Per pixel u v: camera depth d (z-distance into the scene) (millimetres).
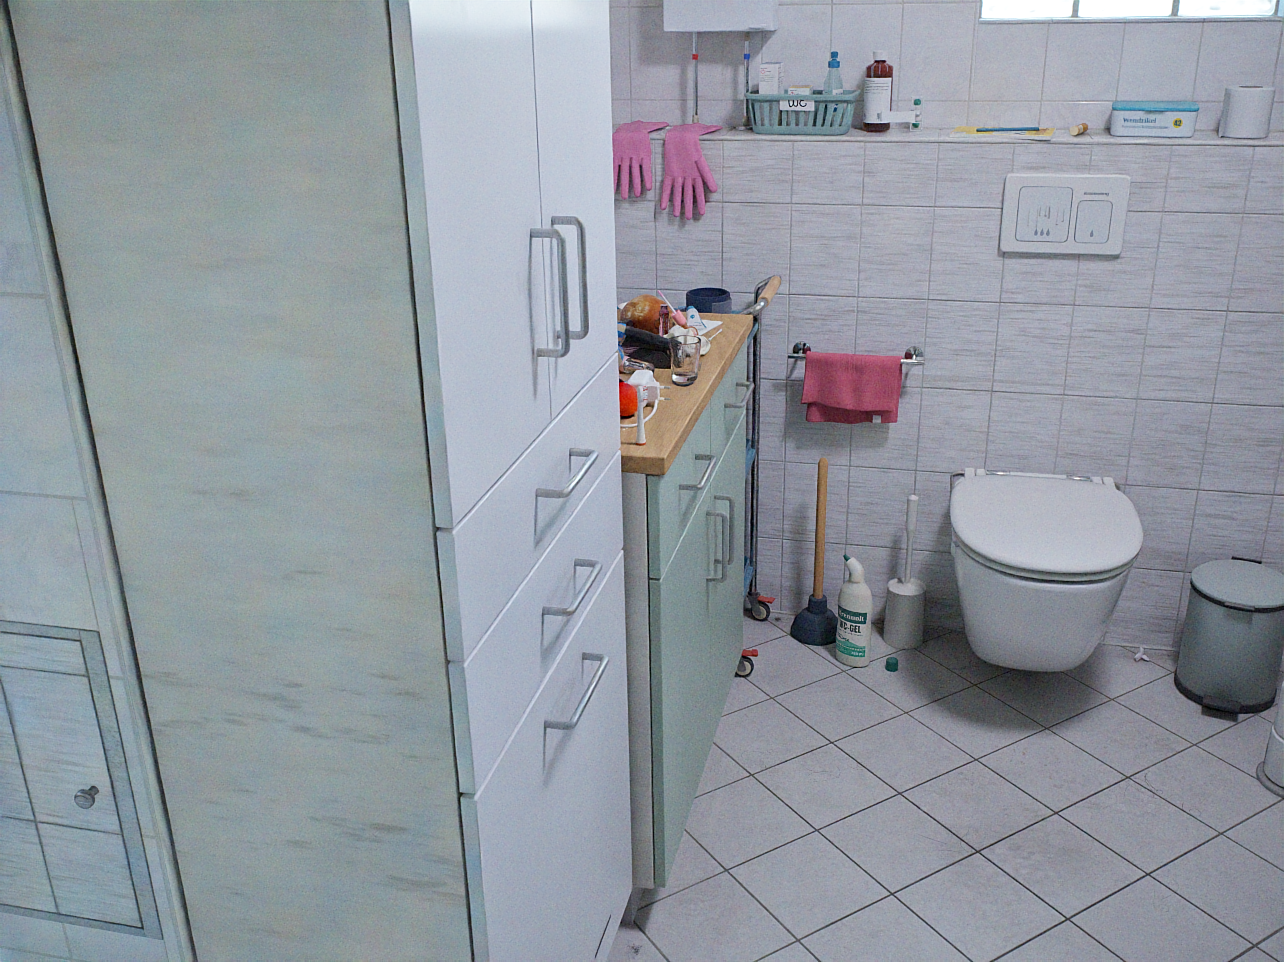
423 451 1097
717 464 2208
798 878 2163
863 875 2167
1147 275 2574
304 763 1266
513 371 1251
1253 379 2602
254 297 1079
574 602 1416
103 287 1111
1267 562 2739
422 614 1163
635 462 1729
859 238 2685
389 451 1105
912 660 2844
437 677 1186
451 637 1167
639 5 2782
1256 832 2257
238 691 1250
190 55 1009
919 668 2811
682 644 2000
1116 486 2751
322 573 1172
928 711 2646
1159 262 2559
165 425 1151
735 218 2729
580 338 1380
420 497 1115
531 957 1463
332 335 1075
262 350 1097
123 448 1171
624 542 1785
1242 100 2452
